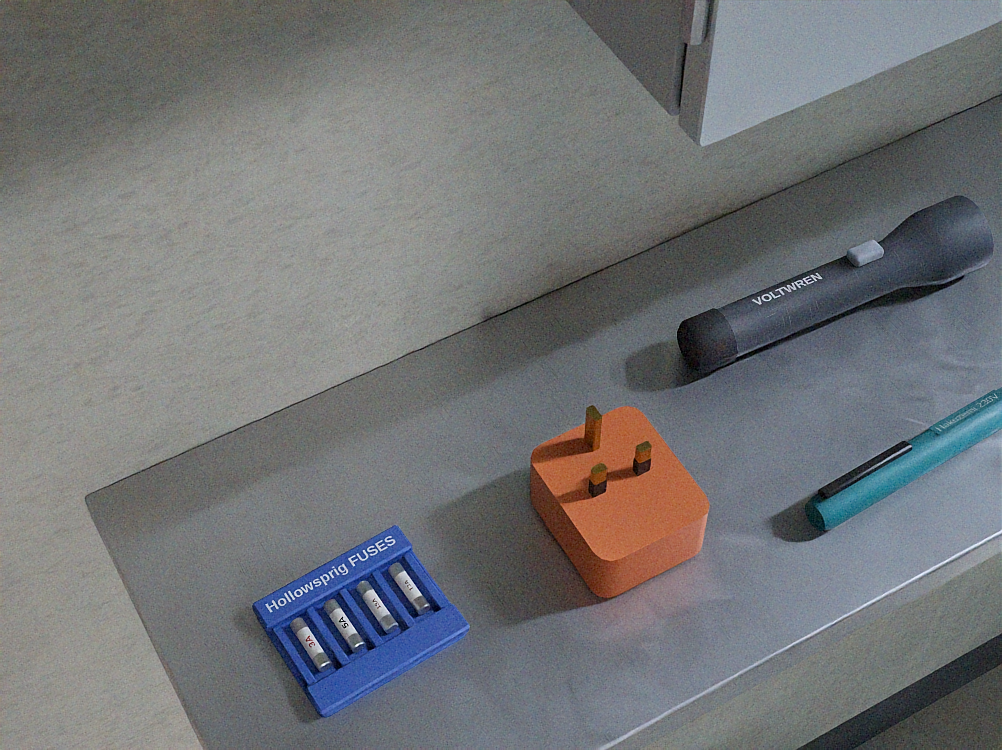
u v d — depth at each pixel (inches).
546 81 26.41
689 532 26.27
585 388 29.40
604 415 27.37
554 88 26.64
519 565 27.10
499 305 30.34
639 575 26.49
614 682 25.77
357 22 23.34
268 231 25.57
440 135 26.03
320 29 23.07
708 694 25.72
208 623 26.44
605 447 26.96
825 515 27.07
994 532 27.50
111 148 22.67
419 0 23.66
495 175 27.49
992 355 29.86
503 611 26.57
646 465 26.48
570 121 27.48
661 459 26.81
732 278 31.03
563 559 27.18
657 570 26.72
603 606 26.62
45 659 31.07
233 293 26.21
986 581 58.98
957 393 29.32
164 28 21.64
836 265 29.78
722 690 25.90
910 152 33.13
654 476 26.60
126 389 26.56
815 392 29.34
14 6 20.21
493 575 26.99
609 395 29.30
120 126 22.47
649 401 29.22
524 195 28.30
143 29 21.48
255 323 27.04
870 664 59.04
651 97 28.15
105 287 24.60
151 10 21.32
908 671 62.24
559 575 26.98
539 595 26.75
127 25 21.30
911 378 29.54
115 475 28.06
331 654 25.95
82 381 25.87
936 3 21.88
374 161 25.66
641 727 25.32
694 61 20.54
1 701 31.33
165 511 27.77
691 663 25.98
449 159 26.57
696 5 19.47
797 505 27.84
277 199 25.15
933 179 32.65
